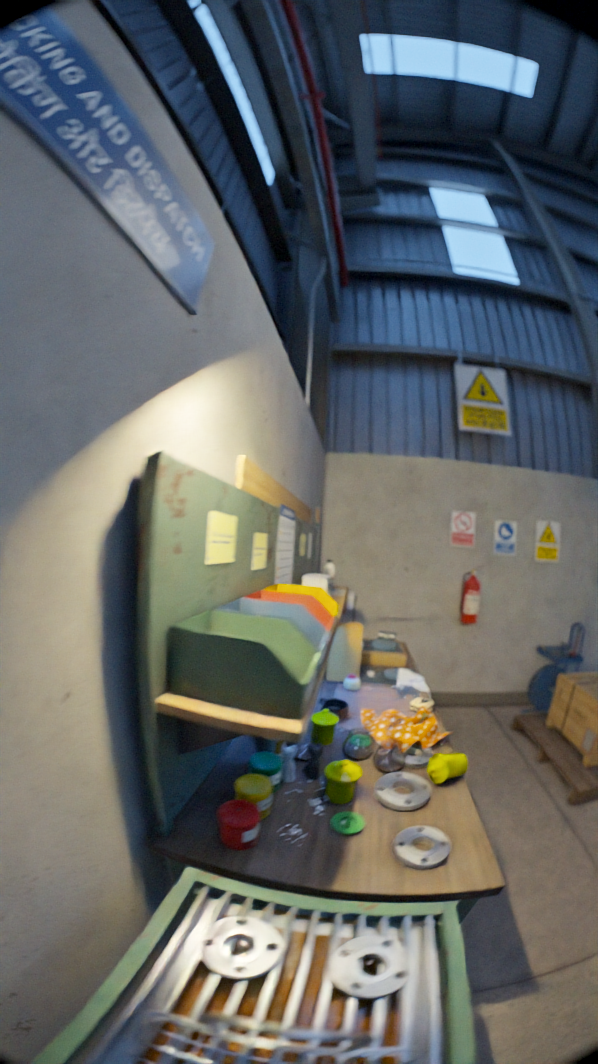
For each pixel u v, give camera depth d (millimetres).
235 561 850
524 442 3172
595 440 2937
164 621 533
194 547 628
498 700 2760
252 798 612
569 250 2650
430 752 879
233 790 720
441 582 2925
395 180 3312
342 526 3125
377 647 1884
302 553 1817
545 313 3031
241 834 513
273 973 216
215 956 232
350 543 3108
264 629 669
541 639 2683
